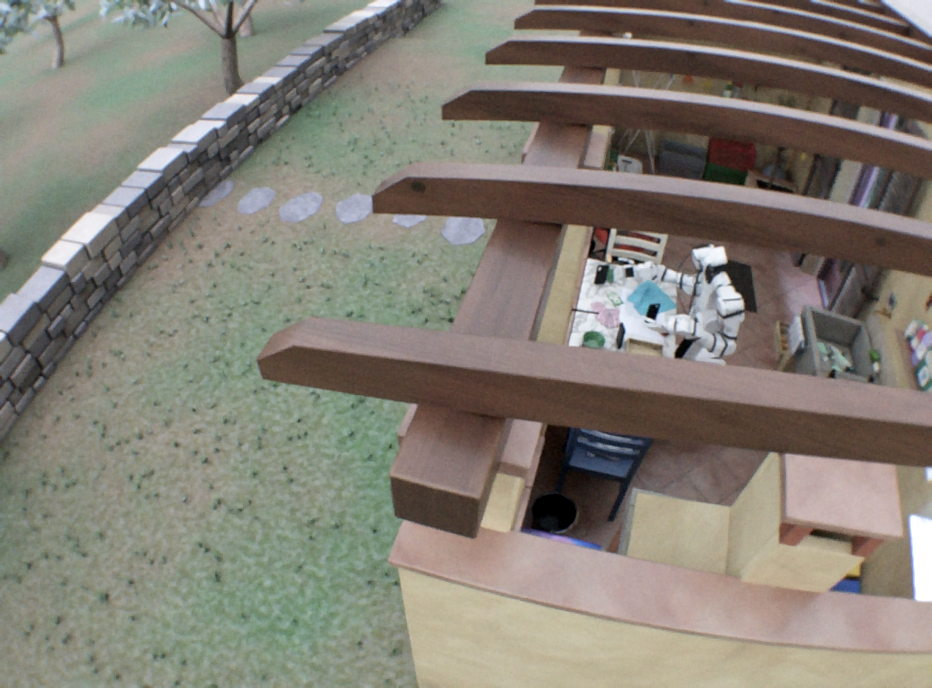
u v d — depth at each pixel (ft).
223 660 9.723
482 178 4.722
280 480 12.481
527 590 4.471
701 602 4.336
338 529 11.768
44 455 12.485
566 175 4.608
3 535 10.866
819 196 15.835
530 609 4.725
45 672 8.890
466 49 29.788
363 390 3.733
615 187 4.415
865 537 3.647
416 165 5.024
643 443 9.909
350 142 22.221
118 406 13.623
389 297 16.304
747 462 12.825
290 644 10.072
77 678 8.965
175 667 9.498
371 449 13.084
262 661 9.792
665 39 18.540
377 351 3.481
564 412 3.329
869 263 4.013
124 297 16.320
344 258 17.405
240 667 9.665
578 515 11.250
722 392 2.935
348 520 11.914
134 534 11.348
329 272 16.984
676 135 21.164
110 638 9.694
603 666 5.468
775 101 17.004
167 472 12.452
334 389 3.820
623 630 4.598
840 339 12.514
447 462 3.364
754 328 15.795
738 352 15.158
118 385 14.073
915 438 2.613
